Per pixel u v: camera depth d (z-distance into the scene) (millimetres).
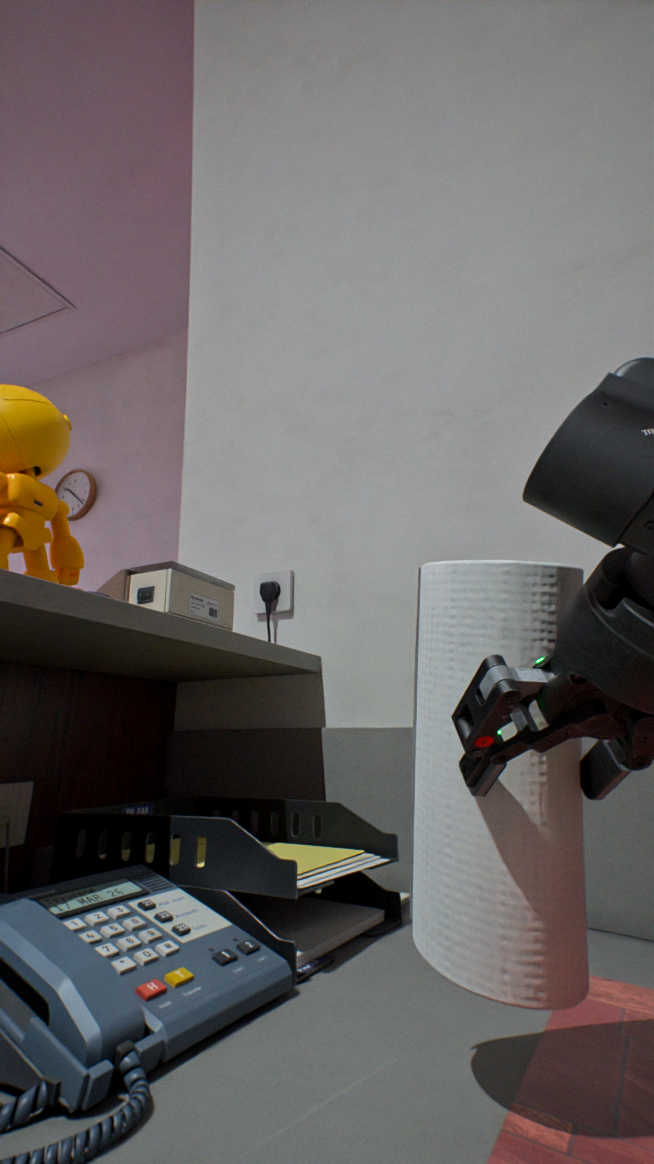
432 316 1178
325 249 1341
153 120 2317
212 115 1601
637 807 839
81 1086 412
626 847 836
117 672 1104
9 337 3432
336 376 1254
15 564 3526
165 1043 459
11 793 928
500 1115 417
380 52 1379
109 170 2495
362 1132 393
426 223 1232
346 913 784
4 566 816
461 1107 422
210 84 1626
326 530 1182
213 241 1514
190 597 984
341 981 613
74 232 2766
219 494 1334
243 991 530
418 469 1118
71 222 2720
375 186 1312
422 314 1190
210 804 993
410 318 1200
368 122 1357
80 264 2926
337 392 1244
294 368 1312
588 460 283
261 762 1112
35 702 984
